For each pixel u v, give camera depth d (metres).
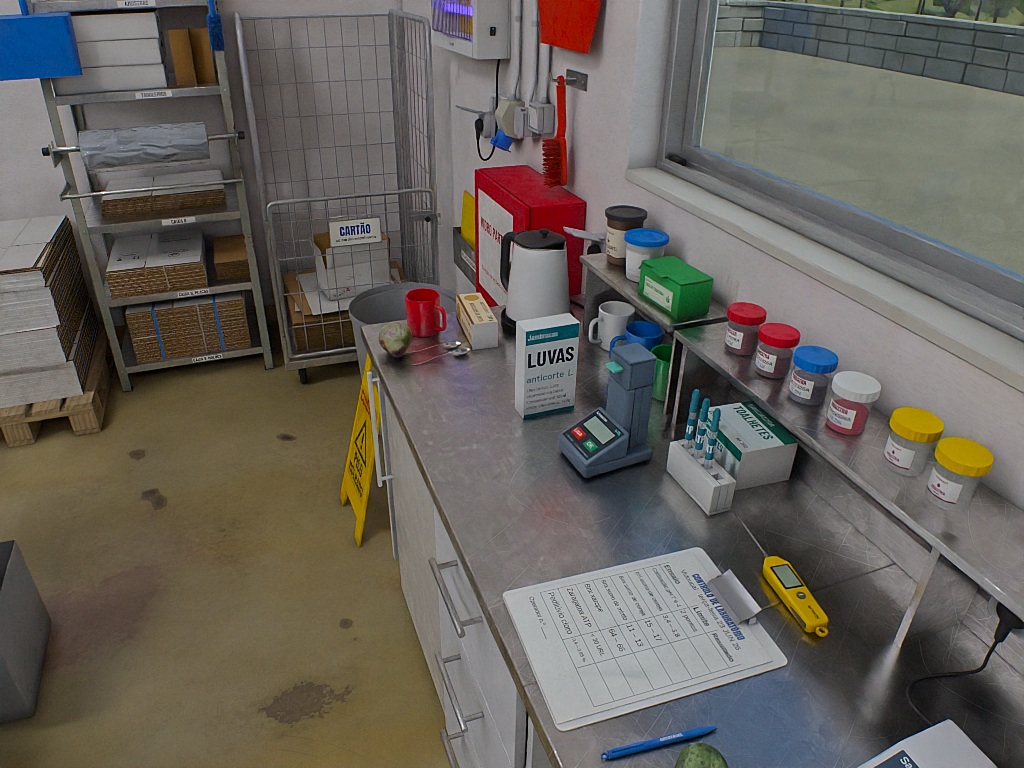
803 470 1.252
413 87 3.060
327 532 2.449
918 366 1.008
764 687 0.897
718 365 1.207
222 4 3.088
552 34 1.805
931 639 0.959
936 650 0.943
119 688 1.899
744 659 0.929
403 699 1.895
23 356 2.746
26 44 2.414
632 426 1.271
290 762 1.733
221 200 3.085
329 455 2.828
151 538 2.406
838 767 0.803
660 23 1.544
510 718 1.042
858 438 1.023
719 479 1.183
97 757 1.725
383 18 3.344
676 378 1.404
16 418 2.793
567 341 1.374
